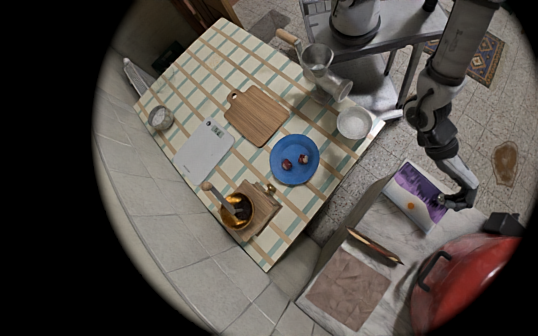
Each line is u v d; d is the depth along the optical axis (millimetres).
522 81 1436
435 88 306
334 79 581
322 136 687
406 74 1055
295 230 601
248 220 510
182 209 536
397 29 660
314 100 734
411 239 550
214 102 780
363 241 514
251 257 598
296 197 632
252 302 420
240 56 839
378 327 481
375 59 1457
